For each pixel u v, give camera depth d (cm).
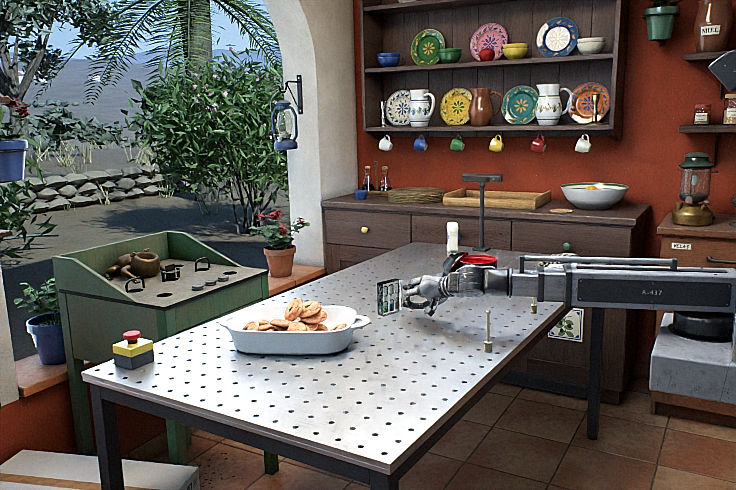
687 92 298.9
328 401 141.0
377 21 360.1
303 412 136.3
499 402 308.6
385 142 355.2
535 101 328.9
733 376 145.9
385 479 118.4
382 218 339.9
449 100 352.2
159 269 234.9
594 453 262.4
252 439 135.0
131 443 258.5
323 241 365.9
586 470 250.6
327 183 364.5
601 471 249.7
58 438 230.2
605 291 165.9
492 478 246.5
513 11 328.3
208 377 155.5
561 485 241.2
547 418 292.0
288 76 355.6
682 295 162.1
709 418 284.3
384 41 365.7
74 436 235.7
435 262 263.4
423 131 364.5
